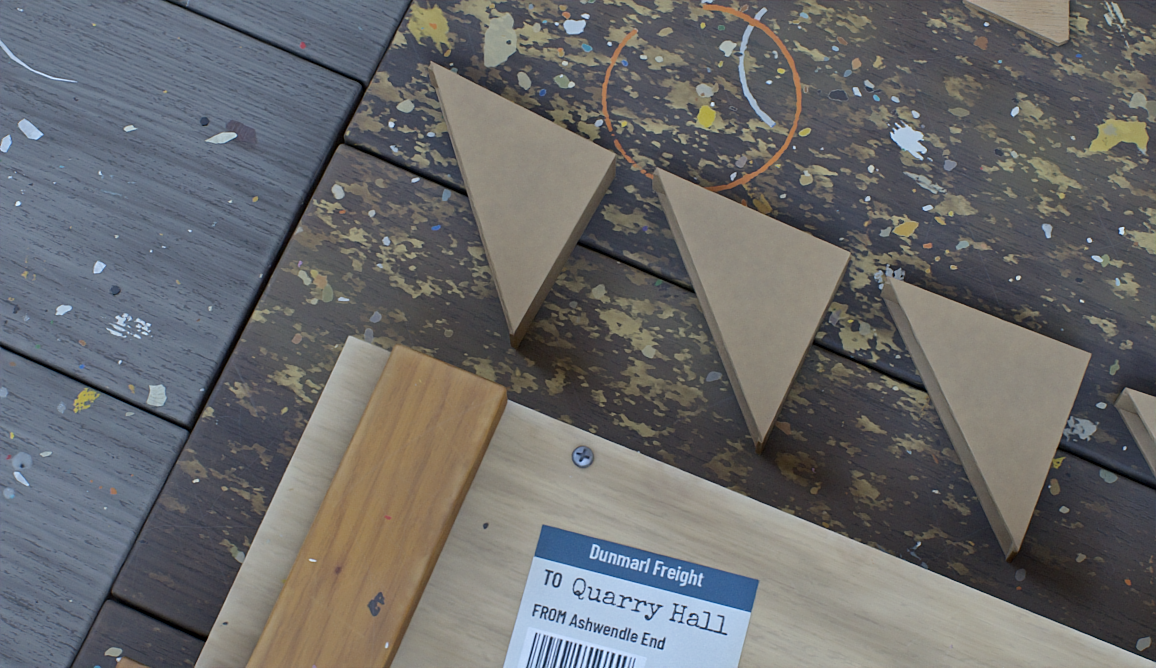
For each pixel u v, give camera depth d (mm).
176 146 1211
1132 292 1106
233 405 1092
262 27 1228
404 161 1124
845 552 952
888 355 1098
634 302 1105
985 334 1075
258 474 1084
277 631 925
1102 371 1096
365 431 946
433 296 1106
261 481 1083
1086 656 941
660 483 960
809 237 1087
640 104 1131
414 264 1110
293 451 1086
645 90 1133
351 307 1104
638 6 1144
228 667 940
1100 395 1093
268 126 1214
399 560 932
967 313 1077
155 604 1068
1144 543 1075
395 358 954
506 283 1081
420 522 936
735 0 1145
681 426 1089
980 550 1074
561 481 960
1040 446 1061
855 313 1104
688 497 958
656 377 1096
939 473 1084
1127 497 1081
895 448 1087
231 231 1199
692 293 1107
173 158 1209
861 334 1101
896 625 945
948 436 1088
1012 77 1135
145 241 1198
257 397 1093
